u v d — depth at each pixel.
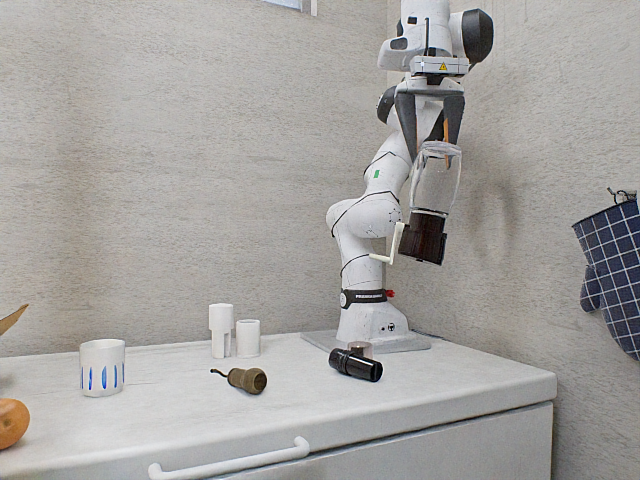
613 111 0.959
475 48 0.897
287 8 1.578
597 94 0.989
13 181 1.210
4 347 1.208
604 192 0.978
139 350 1.214
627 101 0.932
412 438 0.862
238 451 0.715
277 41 1.518
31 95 1.223
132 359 1.124
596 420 0.994
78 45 1.268
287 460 0.704
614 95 0.956
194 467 0.651
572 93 1.042
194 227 1.416
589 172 1.008
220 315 1.129
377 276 1.280
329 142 1.606
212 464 0.661
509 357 1.207
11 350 1.215
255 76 1.488
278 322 1.539
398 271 1.645
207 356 1.160
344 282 1.297
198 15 1.407
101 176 1.301
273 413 0.788
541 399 1.006
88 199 1.288
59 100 1.252
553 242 1.090
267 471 0.740
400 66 0.865
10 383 0.927
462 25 0.888
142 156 1.347
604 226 0.929
